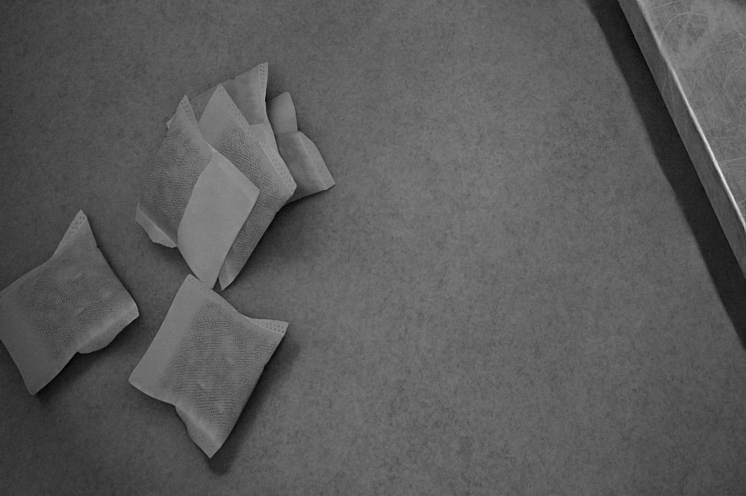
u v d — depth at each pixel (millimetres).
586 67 968
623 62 970
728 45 748
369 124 943
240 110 901
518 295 867
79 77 969
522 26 989
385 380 836
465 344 848
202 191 856
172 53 980
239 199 856
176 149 864
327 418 822
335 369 840
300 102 954
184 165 859
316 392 832
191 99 956
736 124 718
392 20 994
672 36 752
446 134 937
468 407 825
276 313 862
